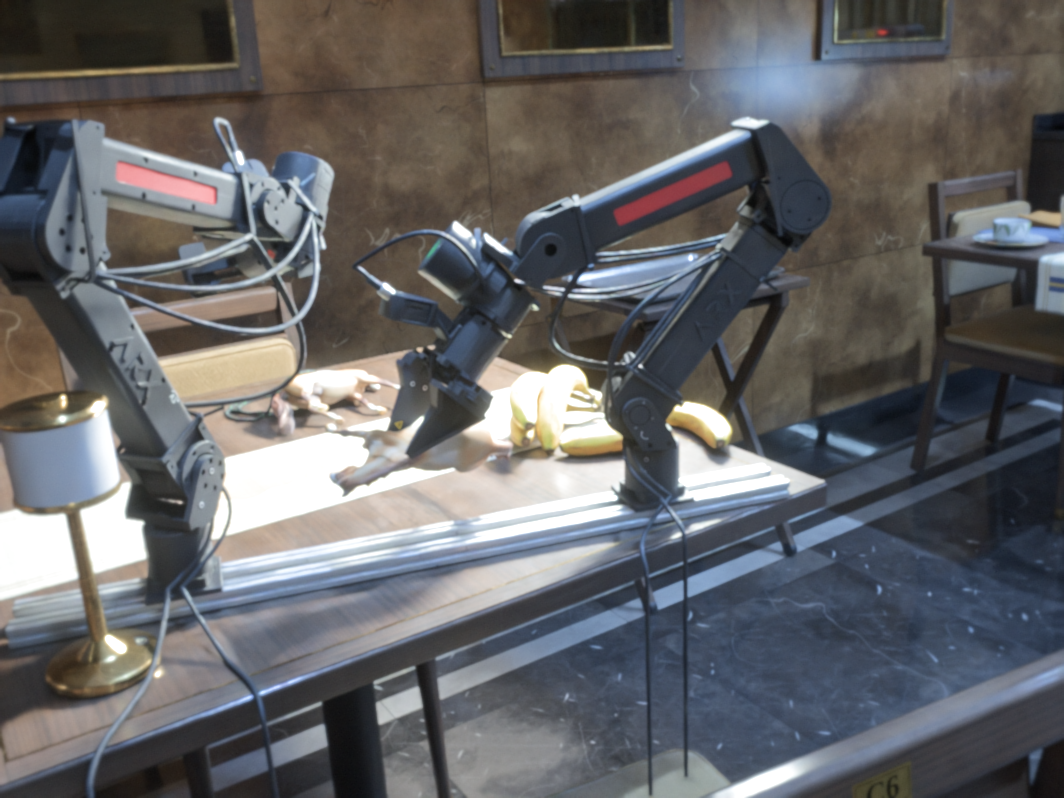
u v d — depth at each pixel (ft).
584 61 8.095
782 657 7.047
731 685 6.761
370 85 7.225
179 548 3.019
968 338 9.197
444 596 3.127
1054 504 9.168
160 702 2.653
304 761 6.224
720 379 9.895
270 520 3.735
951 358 9.414
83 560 2.704
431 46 7.415
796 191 3.188
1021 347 8.776
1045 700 1.856
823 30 9.487
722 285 3.315
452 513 3.723
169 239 6.698
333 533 3.609
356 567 3.224
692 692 6.709
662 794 3.509
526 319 8.450
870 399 11.265
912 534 8.750
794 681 6.764
